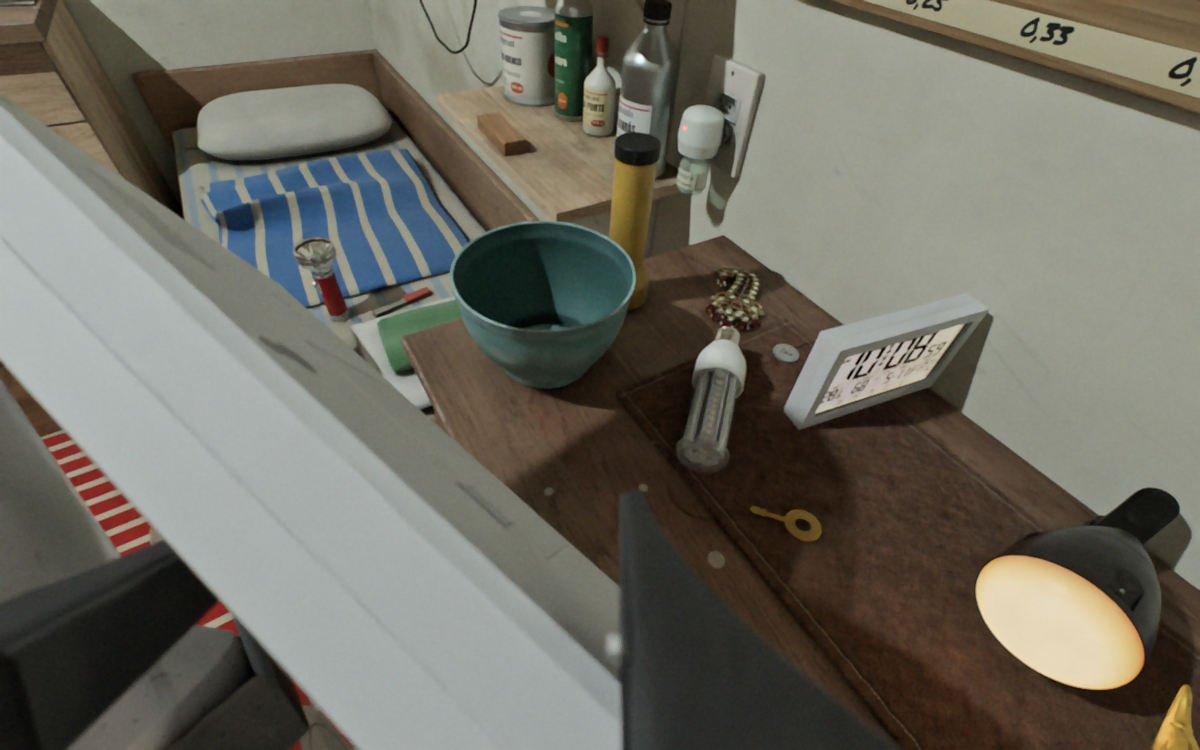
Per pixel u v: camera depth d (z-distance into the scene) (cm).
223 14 178.4
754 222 67.3
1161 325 37.4
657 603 6.0
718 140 62.8
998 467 47.3
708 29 62.9
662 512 42.3
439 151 170.1
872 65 48.2
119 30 168.2
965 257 47.0
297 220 143.5
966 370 50.5
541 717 6.5
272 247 136.3
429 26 145.7
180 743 12.3
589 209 68.2
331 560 7.0
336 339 17.1
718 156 67.2
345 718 6.5
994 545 41.4
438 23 139.0
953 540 41.6
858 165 52.7
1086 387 42.6
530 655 6.7
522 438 46.6
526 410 48.8
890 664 34.9
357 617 6.8
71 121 134.2
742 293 61.5
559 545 14.1
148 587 7.0
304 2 187.4
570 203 67.7
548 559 11.1
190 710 13.2
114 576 6.9
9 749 5.5
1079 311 41.2
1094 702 34.1
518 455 45.3
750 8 57.0
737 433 47.8
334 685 6.6
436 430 16.0
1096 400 42.3
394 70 190.0
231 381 7.7
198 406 7.6
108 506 131.9
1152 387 39.0
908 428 49.4
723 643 5.2
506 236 51.0
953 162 45.2
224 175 164.7
